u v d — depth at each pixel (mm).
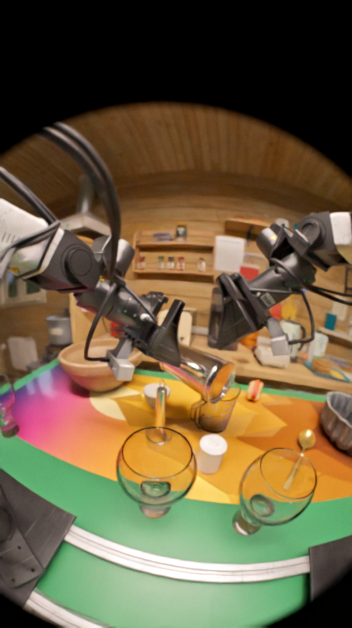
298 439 417
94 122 307
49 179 780
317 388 741
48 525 183
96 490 293
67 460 345
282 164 493
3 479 228
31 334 1783
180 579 149
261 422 495
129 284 1325
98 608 97
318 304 1002
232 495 292
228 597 117
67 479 303
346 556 85
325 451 359
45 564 125
